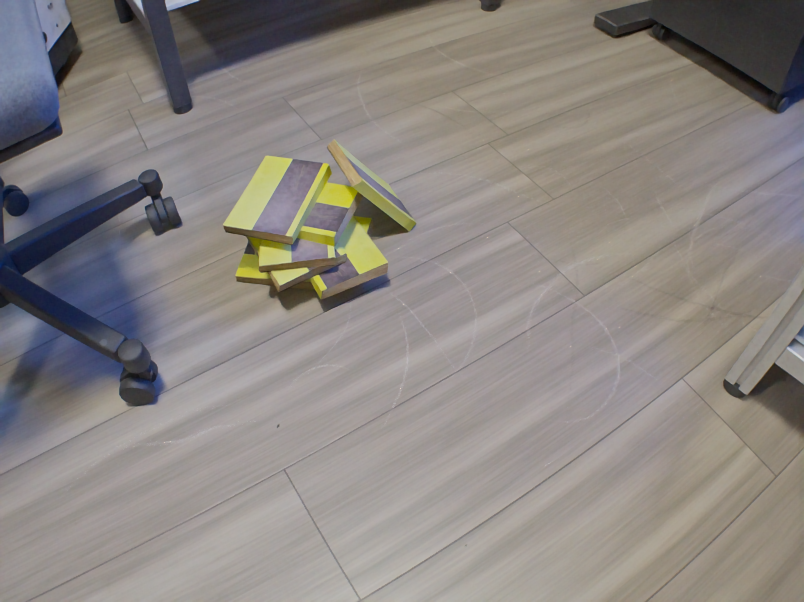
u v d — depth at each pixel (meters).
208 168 1.107
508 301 0.892
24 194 1.029
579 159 1.104
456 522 0.683
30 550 0.649
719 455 0.722
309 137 1.158
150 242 0.985
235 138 1.165
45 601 0.609
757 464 0.710
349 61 1.346
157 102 1.268
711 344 0.833
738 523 0.662
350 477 0.722
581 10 1.529
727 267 0.928
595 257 0.945
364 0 1.568
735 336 0.841
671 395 0.782
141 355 0.723
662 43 1.419
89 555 0.650
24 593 0.613
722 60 1.376
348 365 0.826
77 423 0.766
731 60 1.229
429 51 1.370
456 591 0.631
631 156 1.112
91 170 1.121
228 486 0.714
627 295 0.895
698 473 0.708
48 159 1.154
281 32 1.457
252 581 0.639
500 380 0.806
